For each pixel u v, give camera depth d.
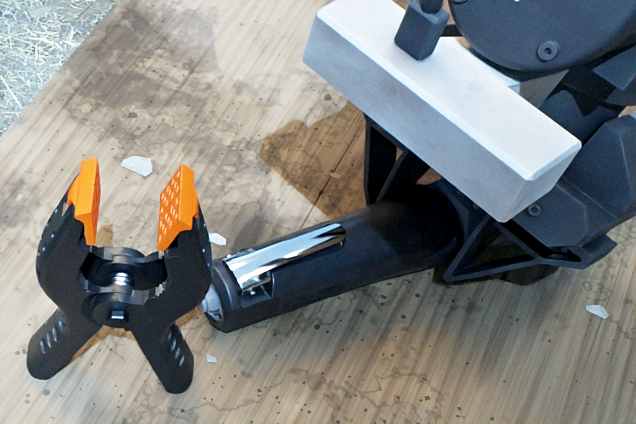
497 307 0.470
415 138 0.346
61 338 0.418
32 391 0.443
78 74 0.550
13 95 1.718
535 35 0.332
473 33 0.345
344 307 0.469
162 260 0.394
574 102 0.391
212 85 0.547
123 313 0.389
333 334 0.461
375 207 0.461
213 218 0.497
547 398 0.444
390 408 0.441
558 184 0.383
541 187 0.331
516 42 0.336
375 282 0.477
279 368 0.451
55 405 0.439
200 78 0.550
